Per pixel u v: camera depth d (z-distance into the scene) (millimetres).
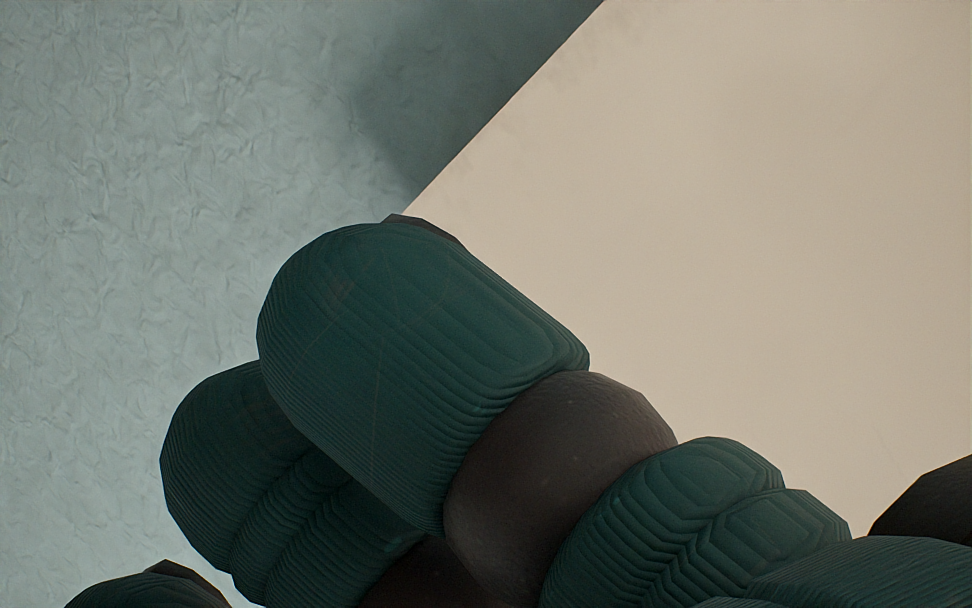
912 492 107
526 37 218
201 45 256
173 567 163
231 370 153
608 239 207
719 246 198
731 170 194
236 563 149
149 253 279
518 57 220
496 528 130
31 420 315
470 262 140
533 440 130
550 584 128
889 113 180
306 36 242
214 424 149
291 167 252
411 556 146
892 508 106
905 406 190
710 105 193
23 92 286
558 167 208
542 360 134
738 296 199
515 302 137
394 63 233
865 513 198
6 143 293
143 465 298
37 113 285
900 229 184
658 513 126
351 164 244
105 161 278
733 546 124
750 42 187
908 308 186
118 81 270
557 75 204
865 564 98
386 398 133
